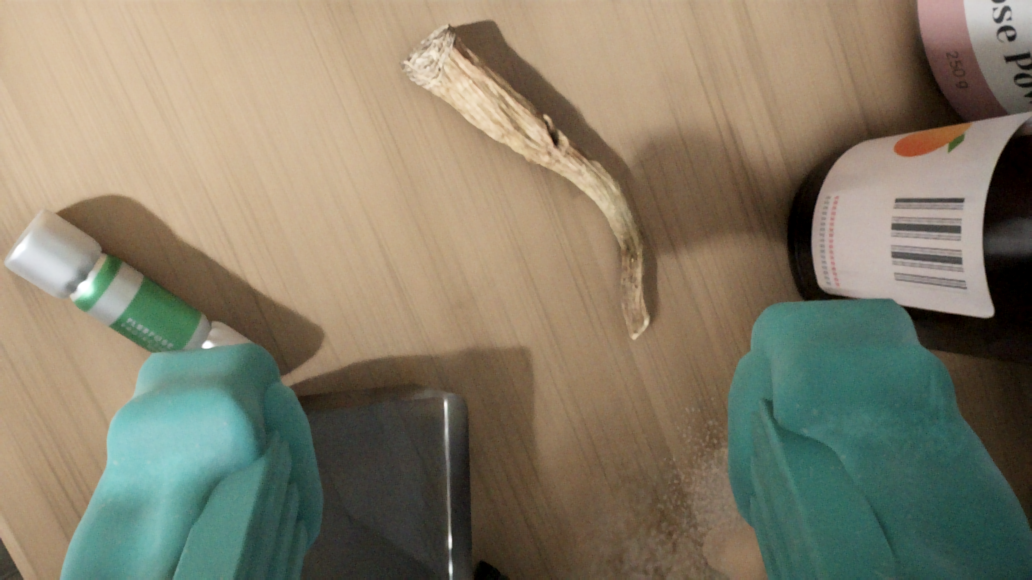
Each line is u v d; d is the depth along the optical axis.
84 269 0.177
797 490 0.078
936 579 0.066
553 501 0.242
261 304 0.206
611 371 0.251
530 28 0.239
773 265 0.279
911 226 0.237
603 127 0.249
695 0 0.264
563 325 0.243
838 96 0.292
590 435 0.247
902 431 0.082
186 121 0.198
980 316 0.227
